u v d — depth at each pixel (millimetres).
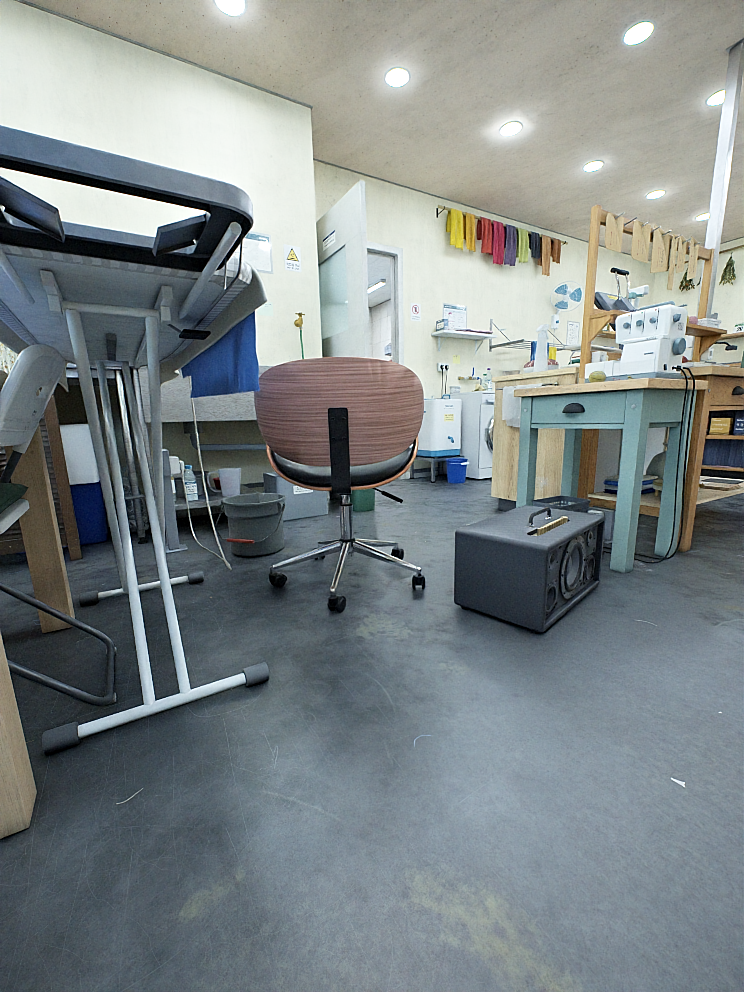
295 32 2287
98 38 2246
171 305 882
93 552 2123
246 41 2334
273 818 681
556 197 4104
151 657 1158
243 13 2169
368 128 3060
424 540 2189
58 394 2410
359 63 2497
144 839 652
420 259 4050
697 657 1095
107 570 1857
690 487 1850
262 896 570
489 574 1288
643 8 2200
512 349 4853
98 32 2242
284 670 1083
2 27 2064
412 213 3926
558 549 1259
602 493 2271
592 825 657
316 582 1662
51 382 953
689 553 1891
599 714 898
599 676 1027
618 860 605
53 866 615
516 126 3072
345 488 1315
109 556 2053
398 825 664
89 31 2223
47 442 1889
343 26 2259
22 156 374
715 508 2738
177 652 989
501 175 3703
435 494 3470
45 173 417
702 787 718
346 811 690
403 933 525
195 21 2210
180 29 2253
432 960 499
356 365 1212
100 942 524
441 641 1204
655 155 3468
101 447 991
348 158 3407
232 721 904
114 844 645
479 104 2851
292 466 1416
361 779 751
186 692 949
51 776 773
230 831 661
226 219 546
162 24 2223
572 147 3337
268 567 1845
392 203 3809
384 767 775
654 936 516
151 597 1557
